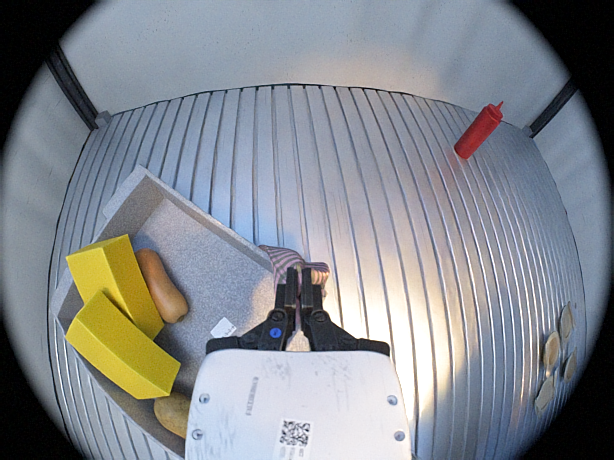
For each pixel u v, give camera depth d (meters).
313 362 0.101
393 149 0.504
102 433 0.230
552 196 0.545
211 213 0.429
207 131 0.485
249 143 0.478
